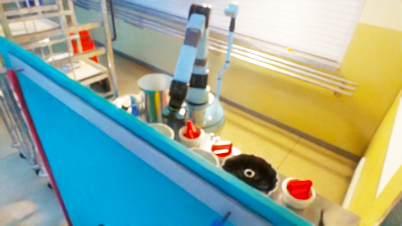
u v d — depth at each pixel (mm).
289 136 2870
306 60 2454
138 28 3839
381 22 1995
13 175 2189
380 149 1638
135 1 3774
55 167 1327
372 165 1635
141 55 4069
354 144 2531
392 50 2026
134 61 4243
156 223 781
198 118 1839
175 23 3335
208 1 2994
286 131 2943
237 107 3266
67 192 1401
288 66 2619
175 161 551
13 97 1611
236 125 2979
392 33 1981
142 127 593
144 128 590
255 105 3085
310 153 2656
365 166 1930
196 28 1183
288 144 2754
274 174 1152
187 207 615
